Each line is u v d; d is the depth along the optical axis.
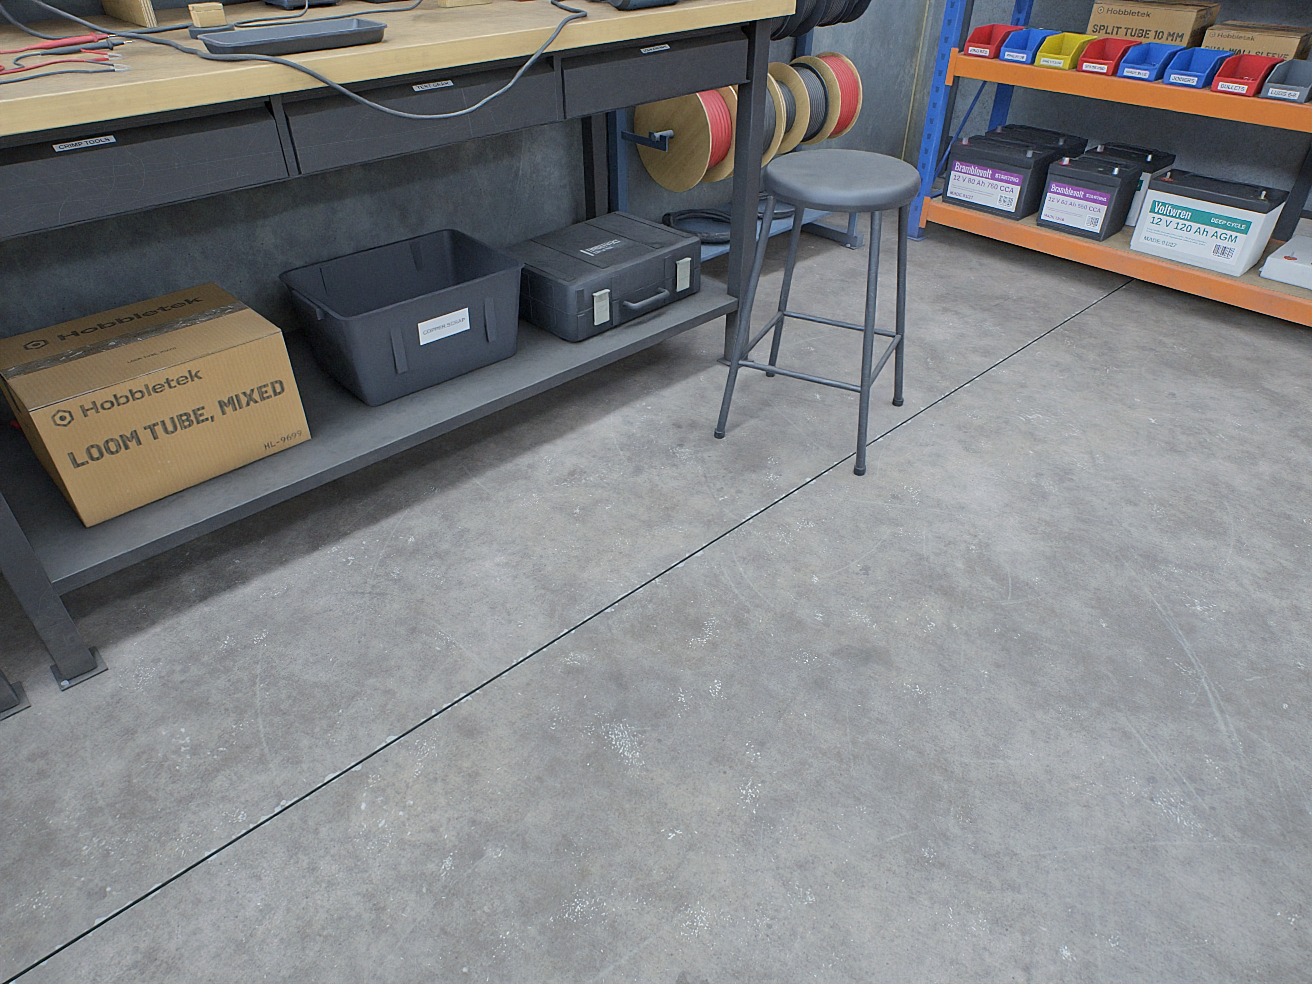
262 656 1.531
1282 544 1.772
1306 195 2.900
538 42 1.515
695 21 1.731
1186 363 2.411
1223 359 2.429
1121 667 1.503
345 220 2.170
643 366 2.408
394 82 1.443
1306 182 2.886
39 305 1.802
